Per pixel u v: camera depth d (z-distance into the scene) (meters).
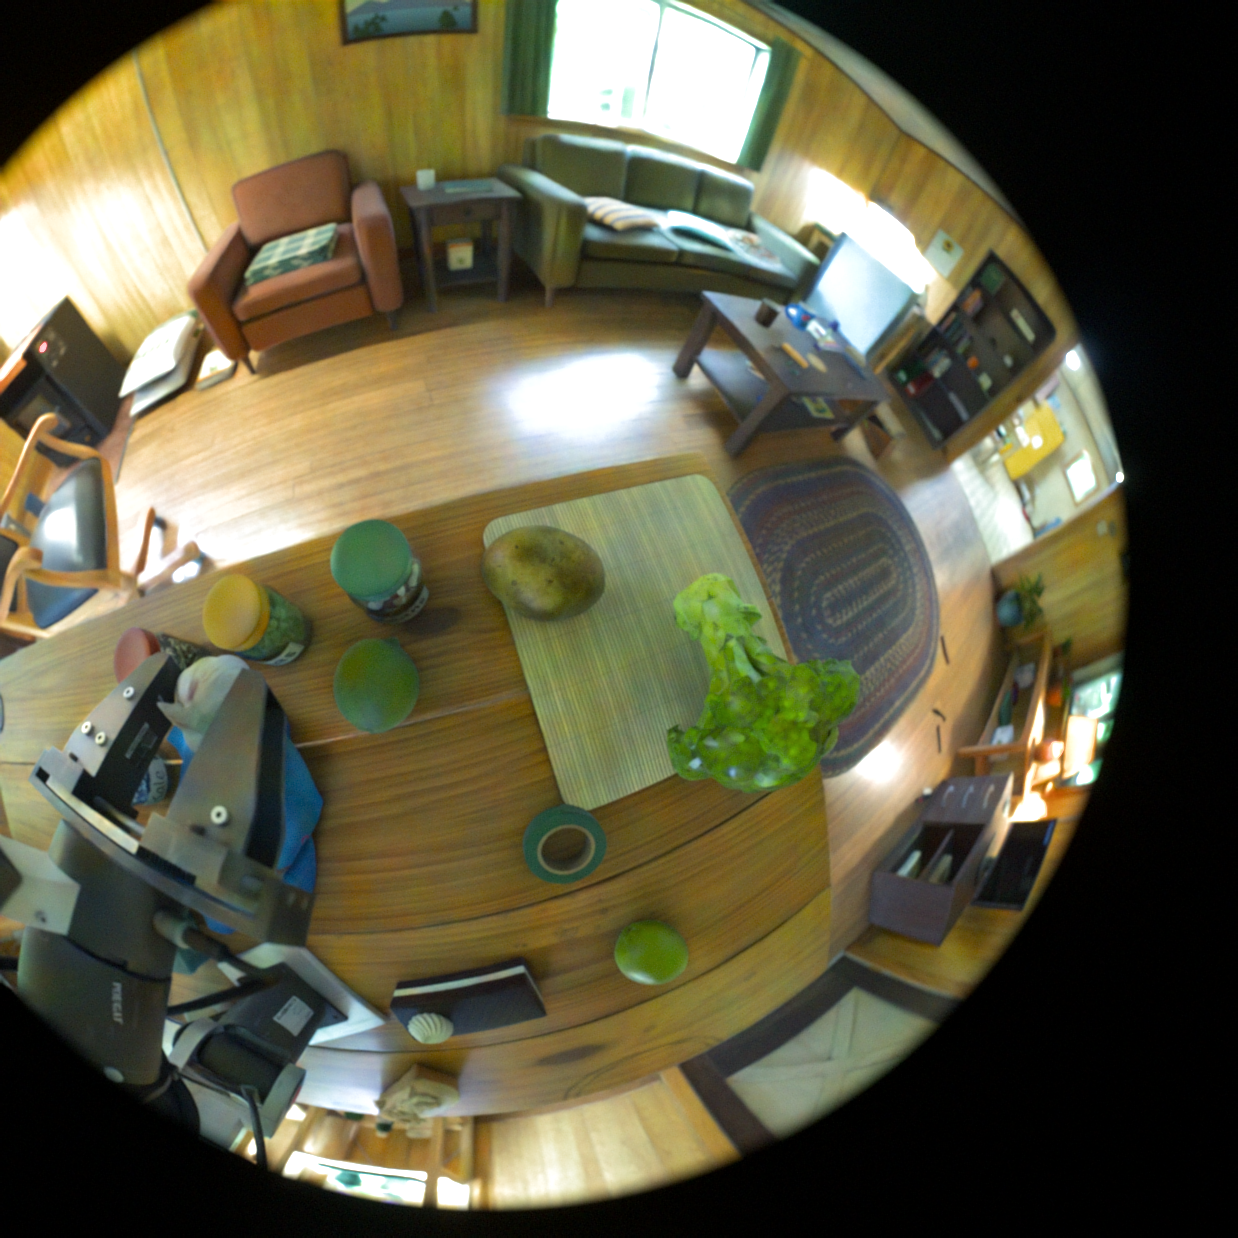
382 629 0.308
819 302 1.449
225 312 1.010
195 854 0.065
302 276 1.029
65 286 0.719
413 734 0.281
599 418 1.312
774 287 1.428
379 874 0.240
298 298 1.092
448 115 0.908
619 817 0.260
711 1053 0.428
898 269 1.150
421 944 0.217
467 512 0.344
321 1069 0.128
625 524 0.341
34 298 0.589
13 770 0.199
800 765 0.154
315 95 0.592
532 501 0.349
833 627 1.059
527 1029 0.178
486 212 1.081
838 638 1.044
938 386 1.342
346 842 0.248
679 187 1.221
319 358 1.418
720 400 1.393
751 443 1.320
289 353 1.439
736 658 0.220
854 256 0.989
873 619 1.069
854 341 1.384
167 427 1.313
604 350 1.453
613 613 0.313
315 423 1.287
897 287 0.857
